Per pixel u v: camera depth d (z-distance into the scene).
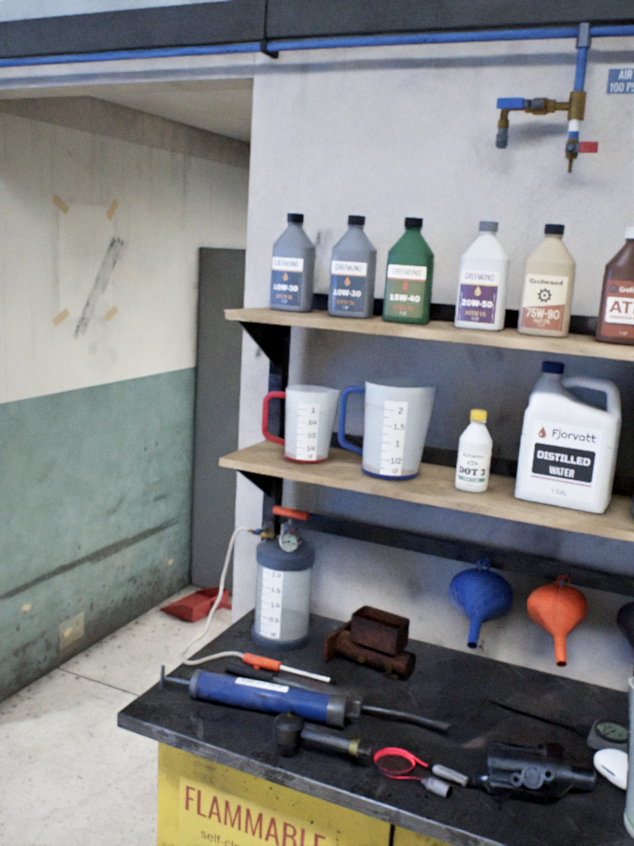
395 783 1.452
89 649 3.651
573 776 1.424
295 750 1.503
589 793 1.451
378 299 1.895
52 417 3.234
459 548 1.896
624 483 1.732
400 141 1.868
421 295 1.686
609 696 1.791
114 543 3.733
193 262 4.008
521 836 1.331
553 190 1.746
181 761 1.706
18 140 2.864
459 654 1.948
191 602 4.193
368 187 1.918
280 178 2.009
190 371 4.124
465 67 1.779
